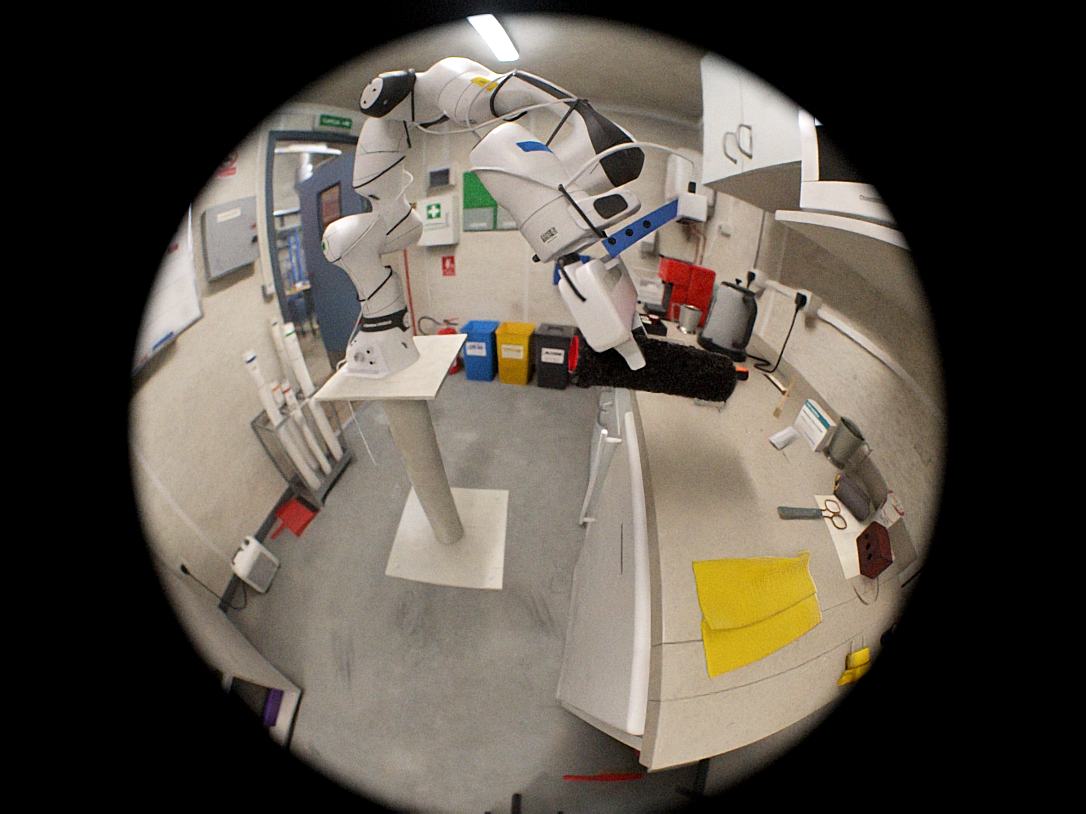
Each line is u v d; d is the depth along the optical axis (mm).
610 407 995
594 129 193
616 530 467
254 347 876
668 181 1148
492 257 1869
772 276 710
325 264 1699
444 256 1895
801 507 301
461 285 2040
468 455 1619
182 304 367
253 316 820
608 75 643
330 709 460
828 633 140
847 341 394
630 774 361
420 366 647
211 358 619
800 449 408
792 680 117
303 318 3340
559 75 704
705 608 211
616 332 221
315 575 921
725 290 638
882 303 240
